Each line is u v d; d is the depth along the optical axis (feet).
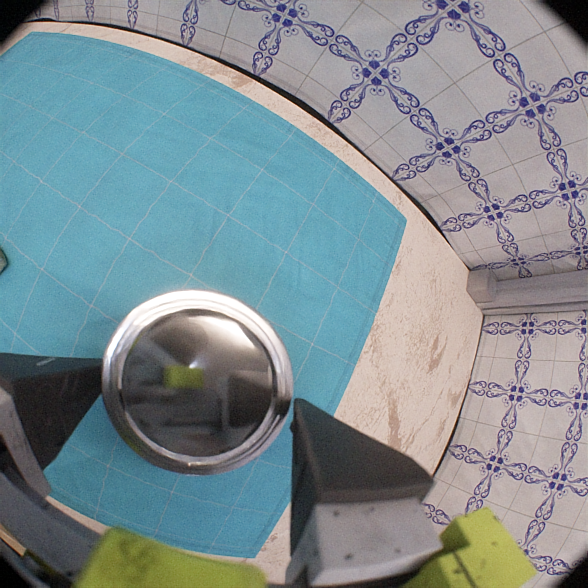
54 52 0.267
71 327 0.397
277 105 0.655
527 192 0.536
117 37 0.394
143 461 0.433
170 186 0.512
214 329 0.274
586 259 0.519
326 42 0.449
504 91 0.314
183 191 0.525
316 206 0.678
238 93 0.597
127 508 0.386
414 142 0.643
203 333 0.268
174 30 0.448
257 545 0.514
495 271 0.974
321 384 0.643
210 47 0.525
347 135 0.755
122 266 0.459
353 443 0.183
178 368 0.253
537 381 0.676
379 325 0.746
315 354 0.642
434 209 0.890
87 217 0.422
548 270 0.731
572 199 0.403
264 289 0.597
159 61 0.482
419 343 0.828
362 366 0.708
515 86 0.278
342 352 0.678
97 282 0.432
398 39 0.356
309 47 0.480
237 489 0.519
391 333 0.767
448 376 0.912
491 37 0.203
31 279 0.351
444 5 0.196
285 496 0.571
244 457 0.265
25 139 0.304
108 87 0.416
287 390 0.296
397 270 0.800
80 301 0.411
